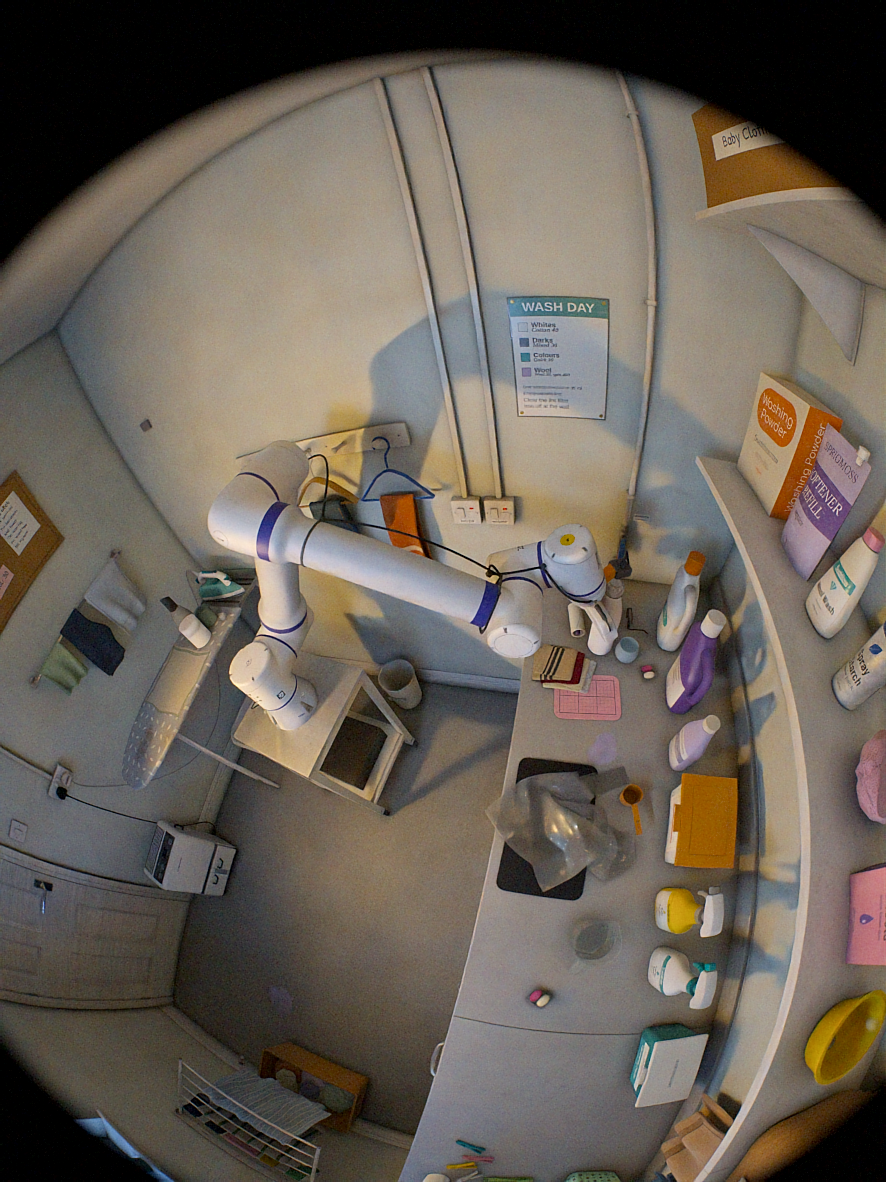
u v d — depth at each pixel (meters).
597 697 0.917
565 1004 0.521
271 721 1.183
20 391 0.342
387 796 1.745
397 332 0.623
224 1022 1.017
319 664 1.291
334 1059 0.950
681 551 0.974
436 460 0.926
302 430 0.889
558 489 0.923
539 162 0.214
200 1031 0.923
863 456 0.222
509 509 0.987
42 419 0.515
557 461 0.851
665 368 0.560
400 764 1.834
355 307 0.568
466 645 1.699
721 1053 0.303
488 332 0.598
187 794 1.571
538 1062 0.440
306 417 0.849
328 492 1.085
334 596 1.587
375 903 1.445
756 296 0.319
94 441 0.811
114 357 0.571
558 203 0.300
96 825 0.975
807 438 0.345
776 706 0.627
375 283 0.514
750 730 0.718
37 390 0.423
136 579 1.221
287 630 1.028
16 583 0.616
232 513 0.514
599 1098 0.343
